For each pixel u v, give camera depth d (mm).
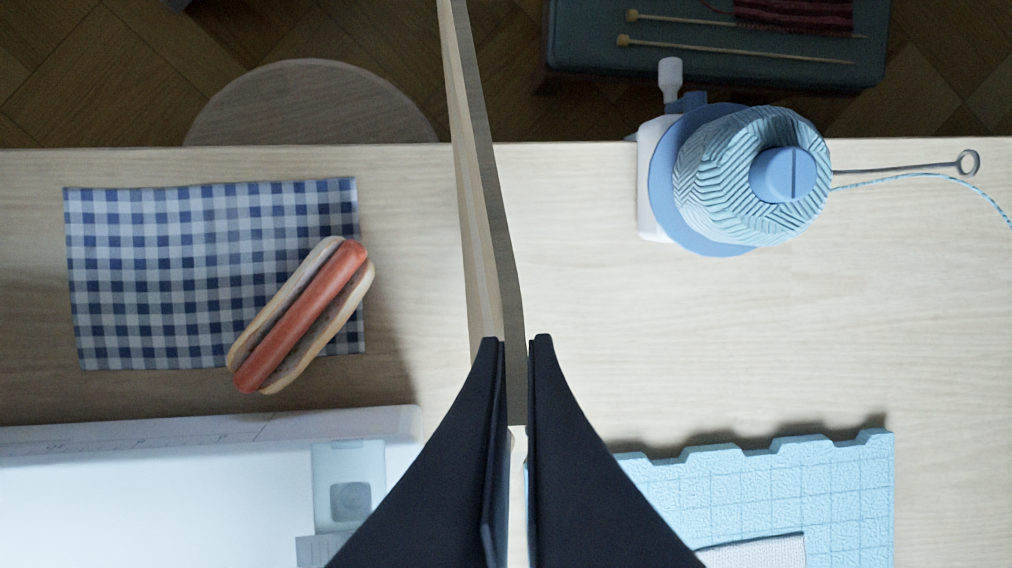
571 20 858
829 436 538
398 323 490
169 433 430
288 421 450
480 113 155
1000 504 563
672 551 73
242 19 1144
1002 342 546
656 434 522
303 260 477
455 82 210
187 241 467
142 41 1130
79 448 406
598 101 1227
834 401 535
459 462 91
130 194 460
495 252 134
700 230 401
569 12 856
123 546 401
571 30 859
